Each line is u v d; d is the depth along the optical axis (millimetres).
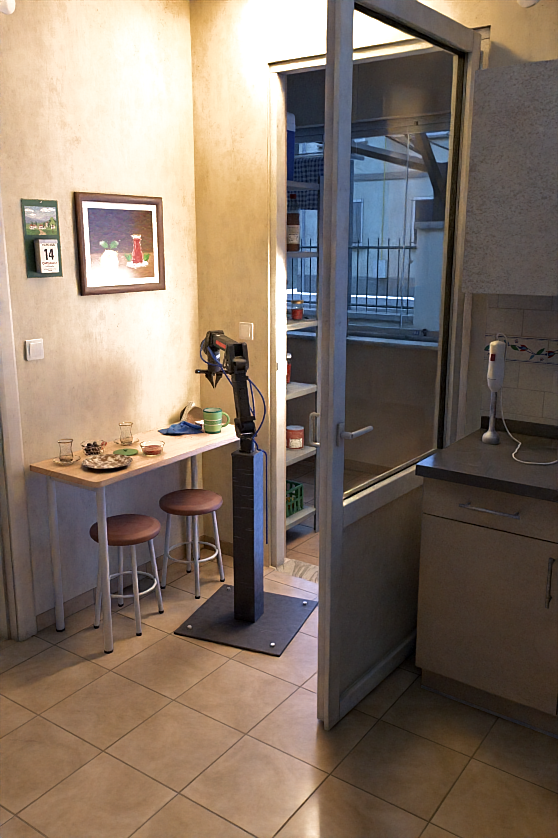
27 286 2951
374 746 2499
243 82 3382
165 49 3385
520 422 2921
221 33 3401
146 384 3558
